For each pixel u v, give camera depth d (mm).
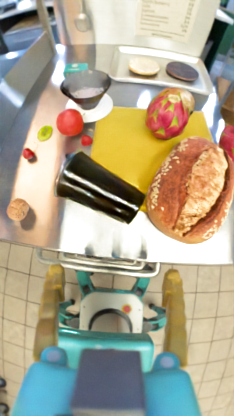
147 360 309
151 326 709
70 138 381
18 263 1160
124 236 321
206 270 1147
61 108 411
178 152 288
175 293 163
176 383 63
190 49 488
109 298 731
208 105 422
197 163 267
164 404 51
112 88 432
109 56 489
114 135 381
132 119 396
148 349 318
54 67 475
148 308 1081
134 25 433
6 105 356
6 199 341
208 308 1066
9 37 1200
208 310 1062
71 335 346
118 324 581
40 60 439
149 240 319
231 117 1244
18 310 1060
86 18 391
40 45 404
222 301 1075
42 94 431
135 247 315
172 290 165
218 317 1041
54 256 1180
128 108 406
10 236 319
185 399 52
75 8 370
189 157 270
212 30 1220
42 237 320
